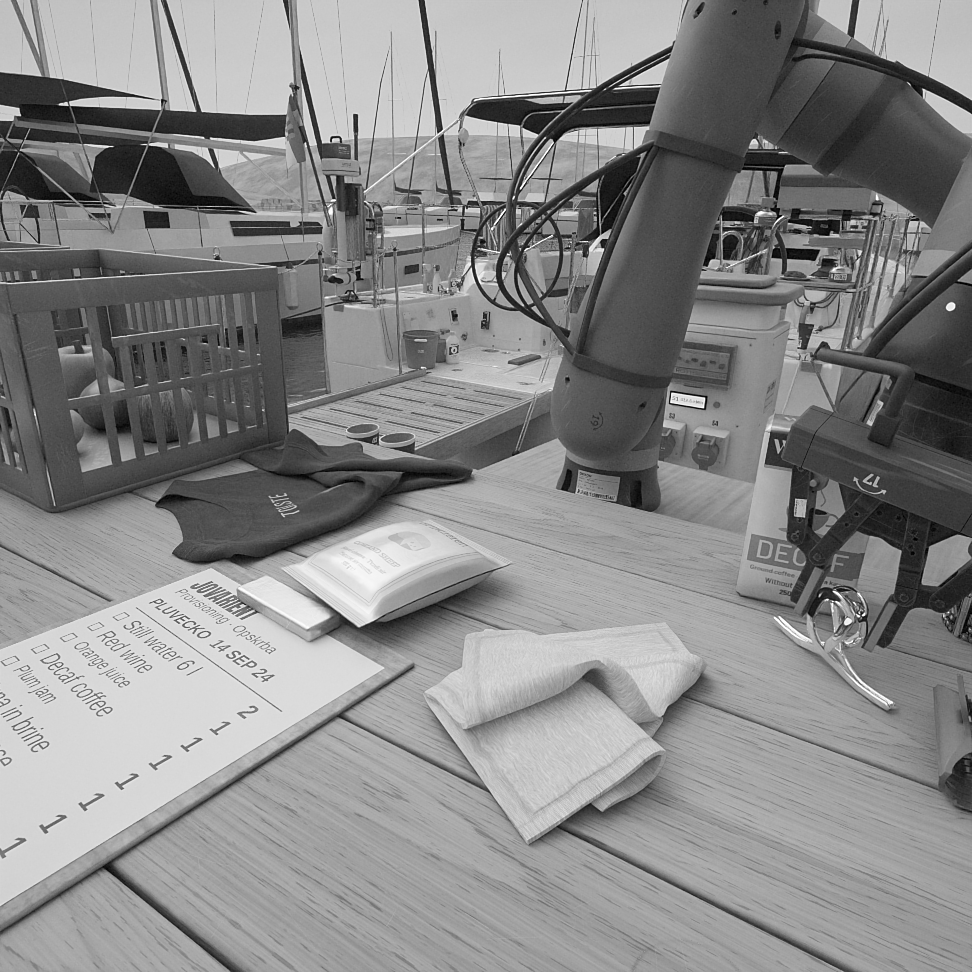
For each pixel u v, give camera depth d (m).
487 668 0.435
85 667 0.467
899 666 0.500
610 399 0.772
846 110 0.773
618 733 0.393
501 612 0.553
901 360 0.413
